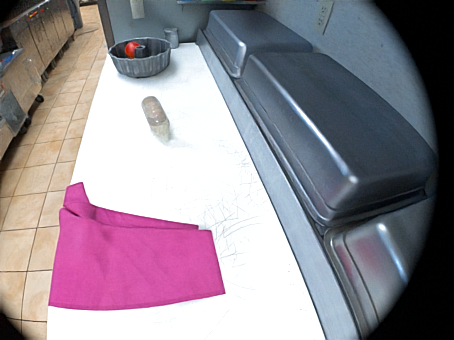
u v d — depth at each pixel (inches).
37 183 63.31
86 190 19.57
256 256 15.85
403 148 13.36
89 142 23.81
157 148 23.25
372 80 20.56
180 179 20.52
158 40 35.91
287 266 15.32
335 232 13.50
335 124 14.81
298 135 16.13
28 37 86.02
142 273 14.85
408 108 16.94
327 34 25.65
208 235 16.52
